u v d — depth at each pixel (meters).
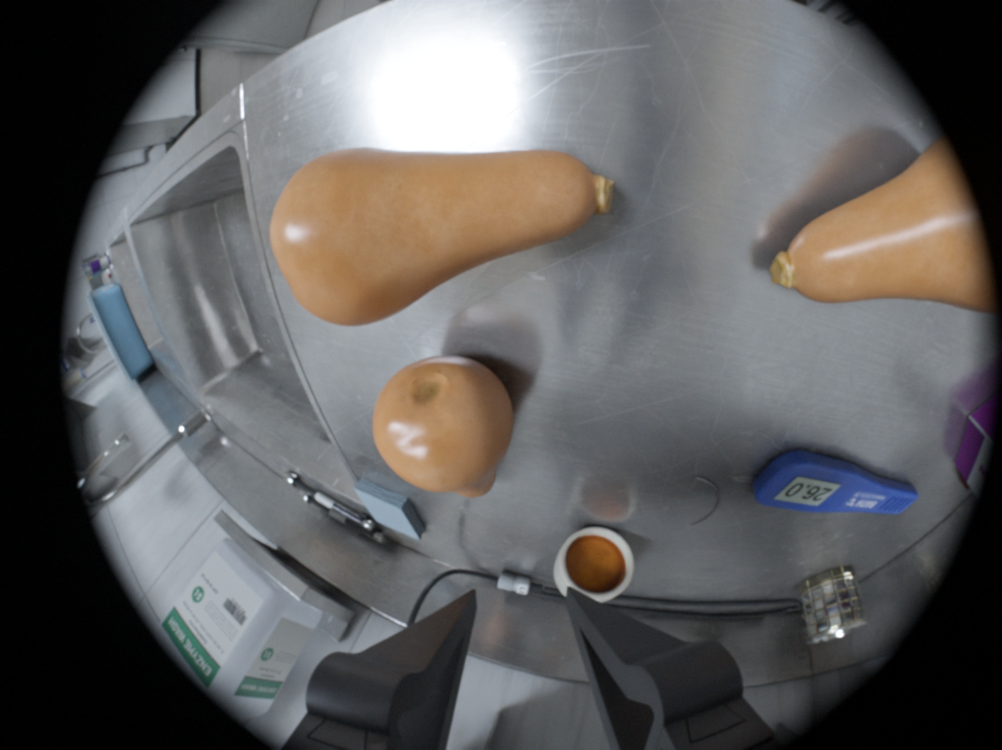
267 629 0.183
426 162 0.075
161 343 0.651
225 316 0.530
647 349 0.128
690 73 0.068
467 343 0.153
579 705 0.236
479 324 0.145
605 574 0.193
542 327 0.137
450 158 0.077
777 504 0.141
